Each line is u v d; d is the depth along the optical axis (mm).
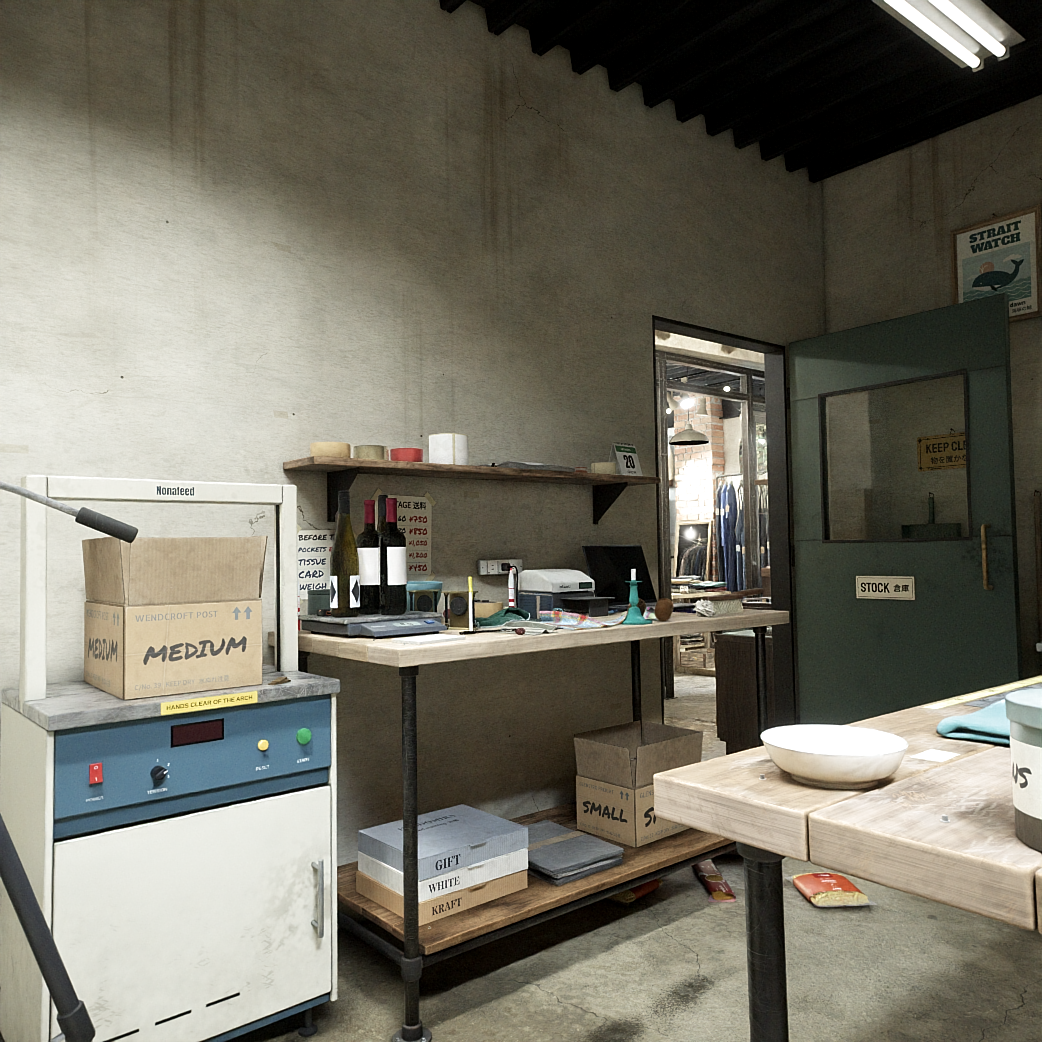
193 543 1867
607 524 3327
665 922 2550
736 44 3205
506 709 2977
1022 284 3678
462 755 2852
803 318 4248
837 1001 2104
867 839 643
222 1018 1839
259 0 2509
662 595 6380
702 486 9967
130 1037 1725
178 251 2330
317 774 2011
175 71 2347
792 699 4073
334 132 2643
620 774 2640
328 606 2424
